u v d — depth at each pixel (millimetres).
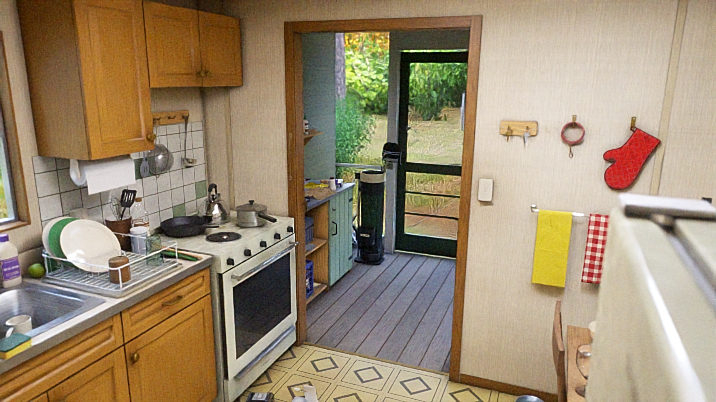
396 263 4982
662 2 2260
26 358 1647
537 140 2582
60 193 2398
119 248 2337
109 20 2175
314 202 3848
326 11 2846
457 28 2608
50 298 2057
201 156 3321
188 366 2455
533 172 2624
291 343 3345
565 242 2577
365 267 4868
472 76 2620
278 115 3105
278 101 3084
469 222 2808
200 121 3284
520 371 2888
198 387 2544
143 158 2817
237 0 3037
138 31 2326
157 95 2914
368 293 4282
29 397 1692
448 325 3742
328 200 4108
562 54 2454
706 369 293
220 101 3238
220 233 2834
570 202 2589
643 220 603
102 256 2224
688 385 280
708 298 396
